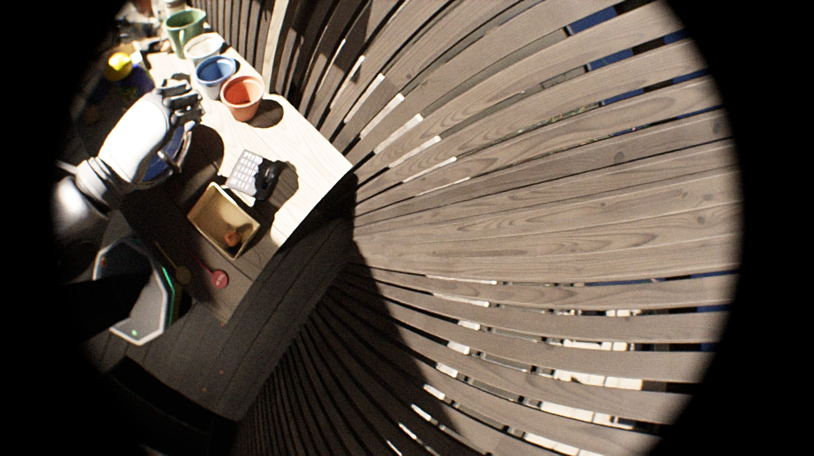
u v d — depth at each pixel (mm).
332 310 914
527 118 262
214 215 327
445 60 1528
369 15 229
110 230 352
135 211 190
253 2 222
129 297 314
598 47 106
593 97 163
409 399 335
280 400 573
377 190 682
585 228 310
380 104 396
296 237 1162
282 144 444
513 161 343
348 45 297
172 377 428
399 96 2103
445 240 671
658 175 142
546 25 130
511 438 150
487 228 540
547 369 1303
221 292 313
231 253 341
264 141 415
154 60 166
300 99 491
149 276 421
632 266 190
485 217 517
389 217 793
